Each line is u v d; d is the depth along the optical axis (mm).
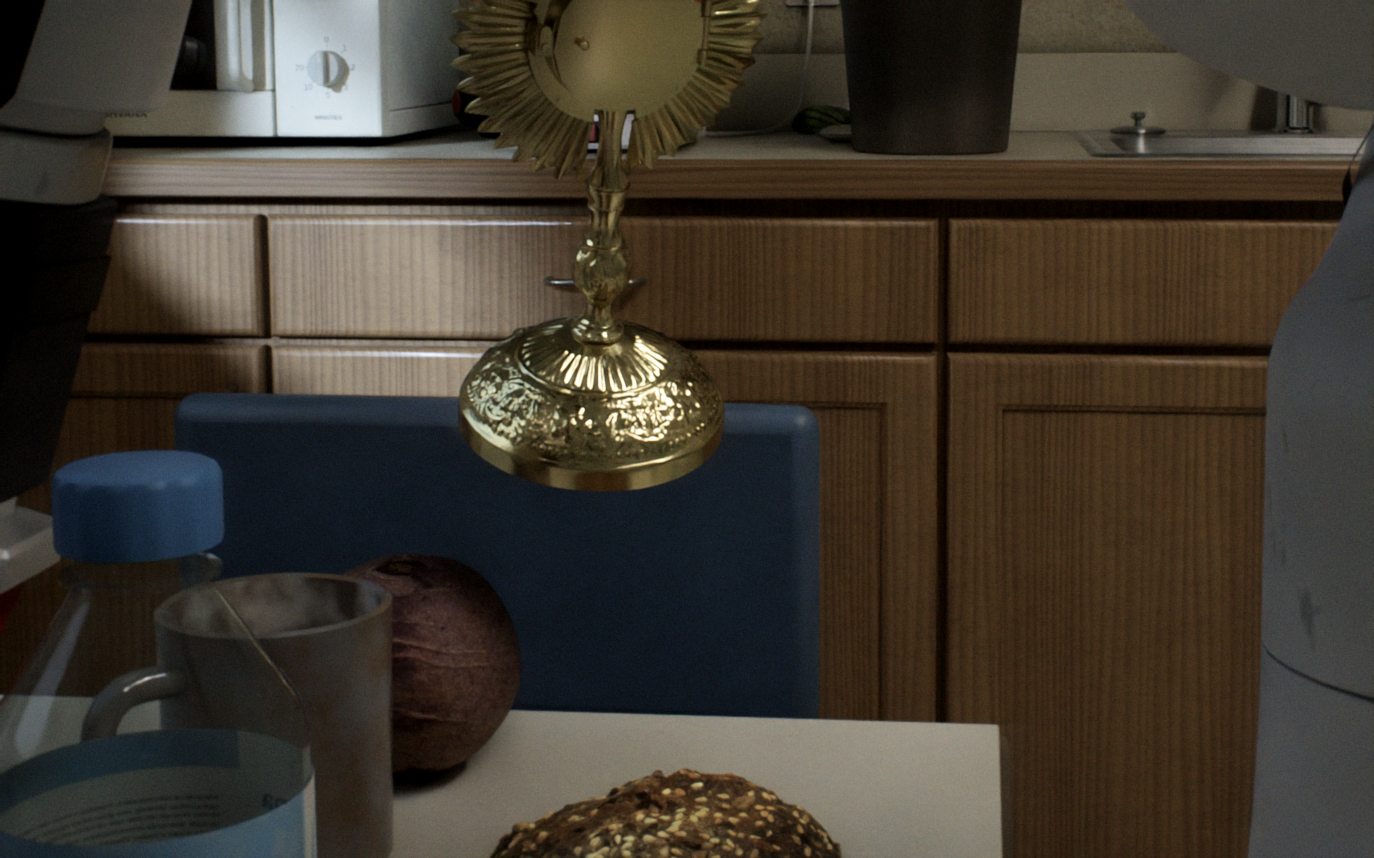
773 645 1163
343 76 2293
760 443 1151
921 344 2120
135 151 2277
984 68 2134
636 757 841
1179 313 2070
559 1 730
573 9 728
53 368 495
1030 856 2155
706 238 2109
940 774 821
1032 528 2116
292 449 1189
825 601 2147
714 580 1164
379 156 2169
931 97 2130
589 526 1170
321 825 701
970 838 756
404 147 2334
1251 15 413
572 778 818
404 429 1179
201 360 2178
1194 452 2090
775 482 1152
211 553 1203
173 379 2184
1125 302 2074
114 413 2202
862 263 2095
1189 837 2135
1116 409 2089
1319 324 498
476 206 2151
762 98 2670
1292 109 2505
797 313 2108
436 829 766
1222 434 2085
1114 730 2131
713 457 1156
